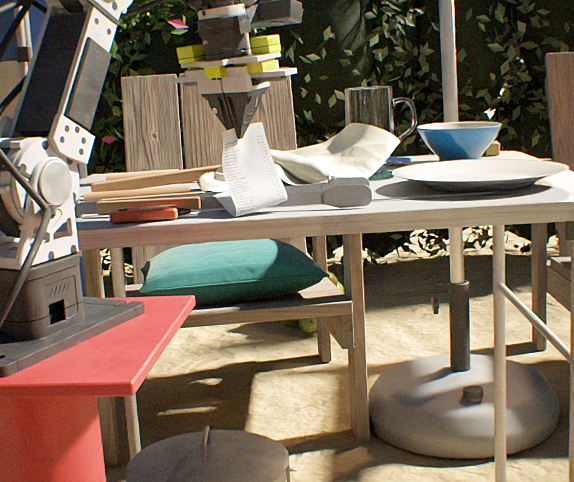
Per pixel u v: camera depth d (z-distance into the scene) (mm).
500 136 3620
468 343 2130
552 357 2590
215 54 1116
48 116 863
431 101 3487
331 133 3535
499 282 1662
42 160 830
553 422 2046
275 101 2627
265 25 1189
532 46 3298
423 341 2805
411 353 2700
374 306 3222
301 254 2123
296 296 2127
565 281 2341
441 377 2130
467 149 1518
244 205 1138
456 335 2122
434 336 2847
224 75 1120
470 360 2254
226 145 1149
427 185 1256
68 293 860
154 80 2609
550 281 2550
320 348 2677
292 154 1283
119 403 2427
